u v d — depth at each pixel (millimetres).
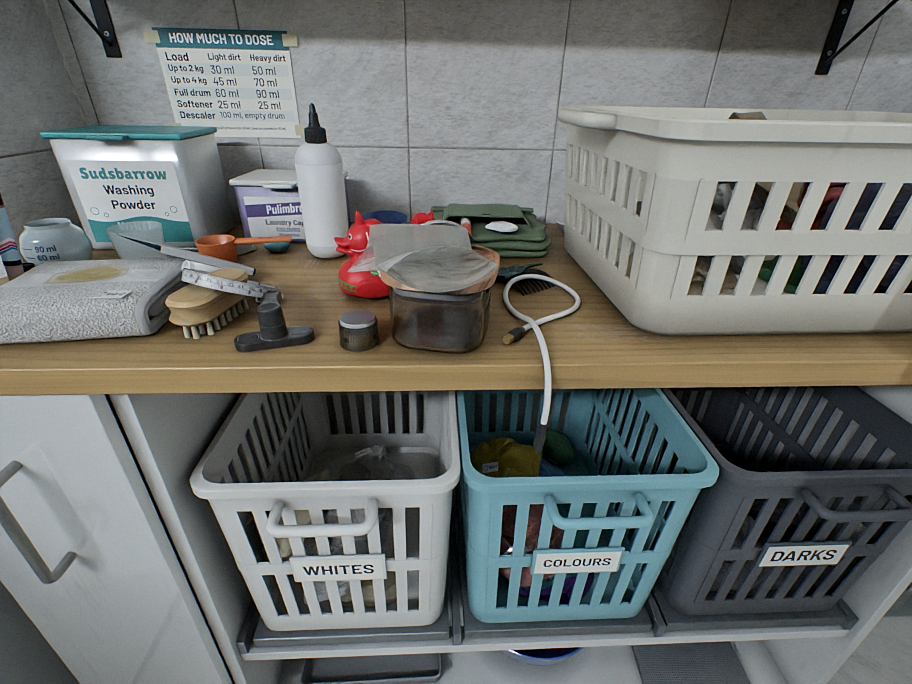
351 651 693
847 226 471
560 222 797
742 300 428
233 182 660
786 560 631
